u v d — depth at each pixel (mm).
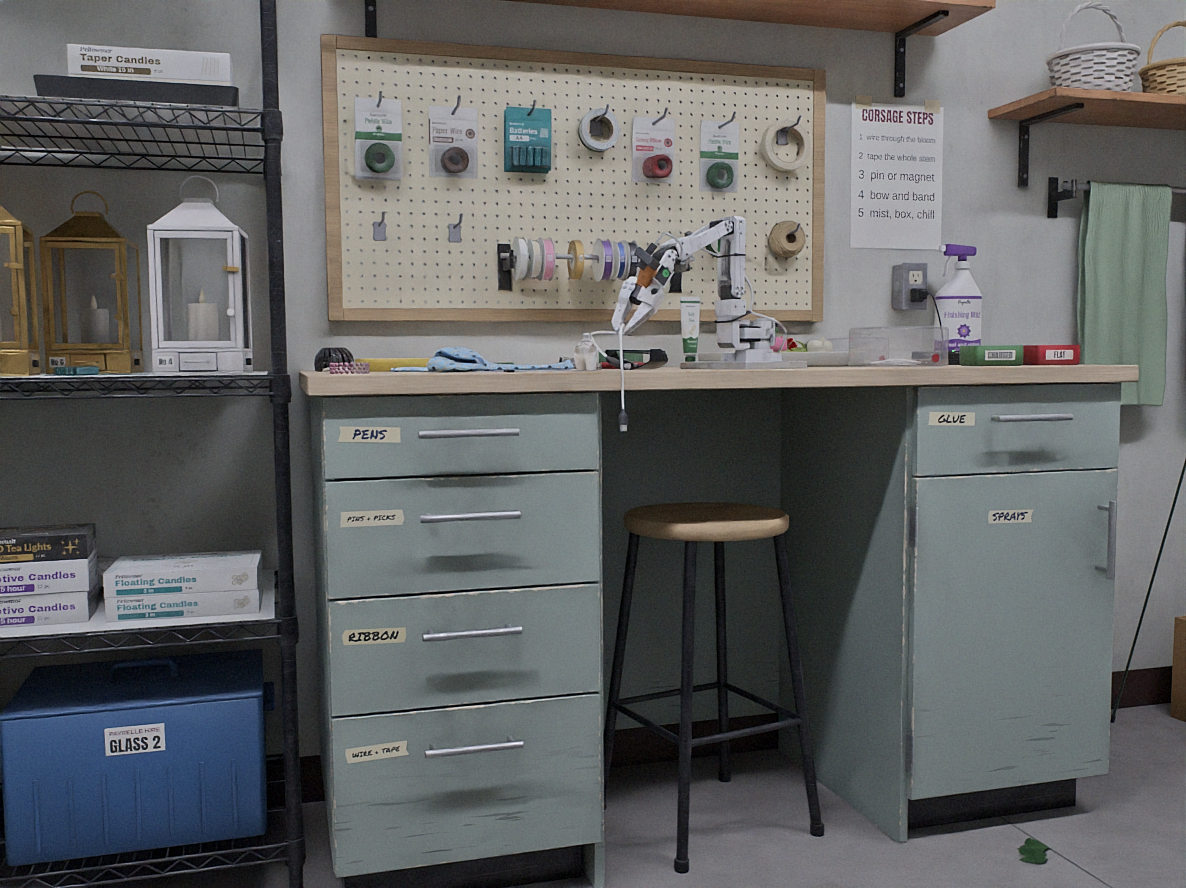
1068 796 2242
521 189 2296
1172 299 2806
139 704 1789
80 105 1708
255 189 2174
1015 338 2686
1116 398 2113
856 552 2201
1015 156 2645
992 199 2637
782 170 2432
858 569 2195
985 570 2062
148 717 1793
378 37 2216
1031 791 2216
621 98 2339
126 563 1867
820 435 2331
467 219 2269
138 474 2156
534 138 2263
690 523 2004
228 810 1841
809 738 2110
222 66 1968
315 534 2154
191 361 1763
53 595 1768
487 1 2270
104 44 2079
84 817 1777
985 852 2044
